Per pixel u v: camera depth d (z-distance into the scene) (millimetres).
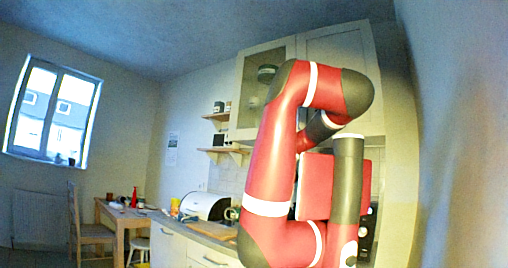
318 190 466
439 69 489
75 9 1248
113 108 2361
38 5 1042
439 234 447
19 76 1358
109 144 2303
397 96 1143
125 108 2501
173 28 1667
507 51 118
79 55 1949
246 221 426
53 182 1670
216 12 1457
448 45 364
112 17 1448
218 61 2234
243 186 1698
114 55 2117
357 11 1231
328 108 440
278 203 413
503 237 115
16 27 1191
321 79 405
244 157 1756
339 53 1117
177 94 2609
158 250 1315
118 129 2413
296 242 435
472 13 190
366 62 1002
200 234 1102
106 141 2271
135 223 1687
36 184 1492
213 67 2288
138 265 1499
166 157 2450
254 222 415
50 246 1475
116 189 2327
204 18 1533
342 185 451
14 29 1174
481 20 167
